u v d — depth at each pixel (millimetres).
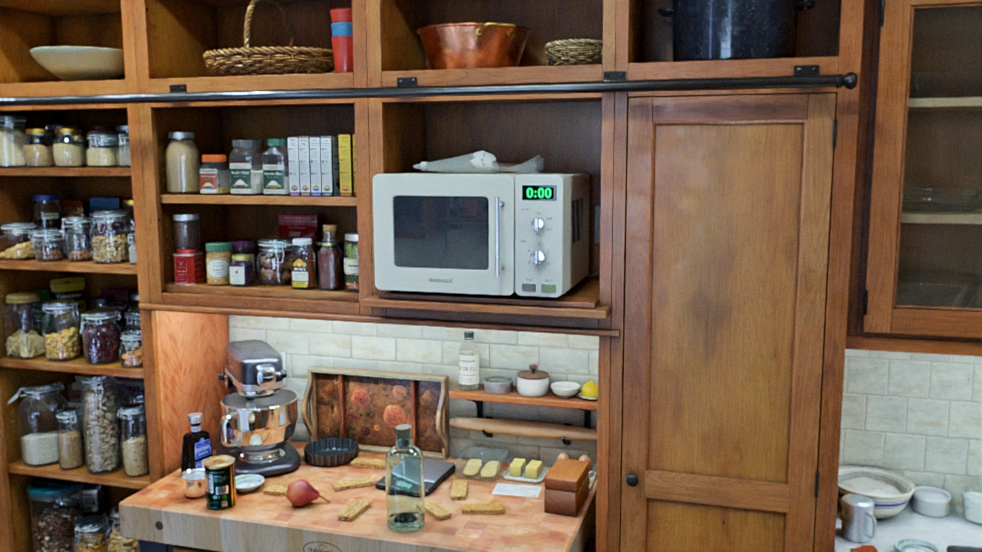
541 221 1981
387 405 2662
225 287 2385
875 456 2286
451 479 2443
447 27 2131
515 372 2543
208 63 2363
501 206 2015
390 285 2129
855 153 1859
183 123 2521
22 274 2740
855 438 2294
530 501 2287
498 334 2541
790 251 1931
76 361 2624
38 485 2747
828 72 1852
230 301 2360
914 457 2258
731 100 1917
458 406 2610
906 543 2001
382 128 2165
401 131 2334
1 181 2650
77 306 2843
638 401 2069
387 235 2114
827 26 2172
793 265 1933
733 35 1944
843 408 2293
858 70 1835
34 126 2765
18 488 2756
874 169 1901
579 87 1932
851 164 1864
